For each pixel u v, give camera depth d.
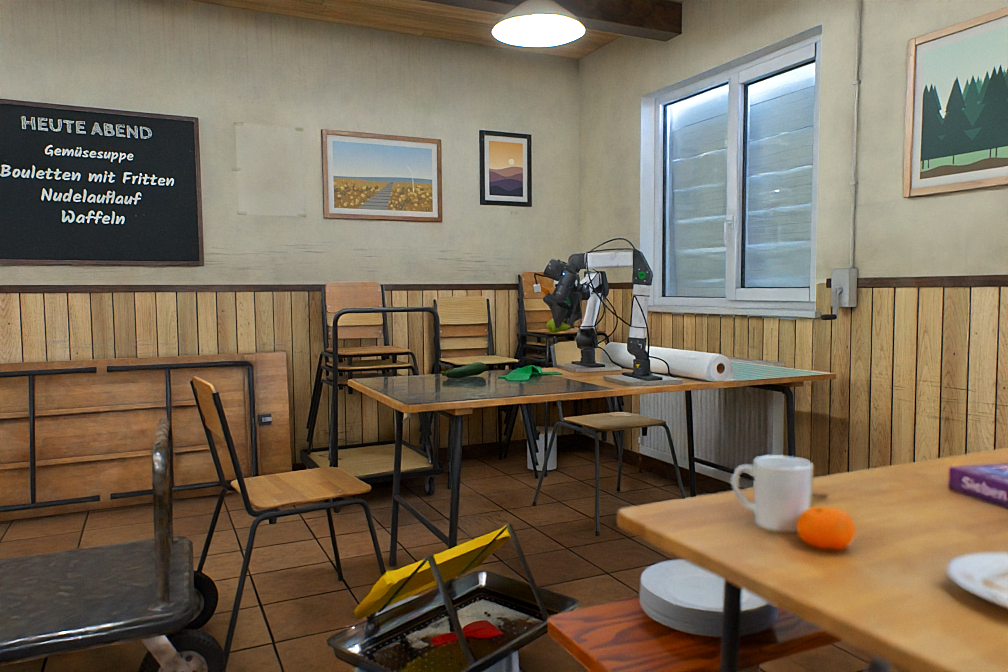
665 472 4.267
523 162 4.819
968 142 2.641
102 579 2.089
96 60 3.779
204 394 2.270
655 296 4.459
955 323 2.716
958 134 2.672
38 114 3.671
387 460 4.041
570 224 5.011
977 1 2.618
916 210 2.837
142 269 3.913
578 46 4.701
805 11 3.277
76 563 2.214
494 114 4.727
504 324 4.837
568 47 4.719
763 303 3.677
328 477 2.524
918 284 2.832
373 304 4.267
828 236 3.200
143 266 3.915
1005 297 2.560
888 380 2.966
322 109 4.266
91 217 3.787
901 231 2.894
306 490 2.364
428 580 2.037
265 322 4.192
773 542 1.020
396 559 2.955
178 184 3.949
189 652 1.951
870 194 3.011
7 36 3.620
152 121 3.882
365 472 3.781
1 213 3.628
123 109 3.840
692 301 4.156
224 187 4.063
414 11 4.097
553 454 4.451
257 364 4.154
